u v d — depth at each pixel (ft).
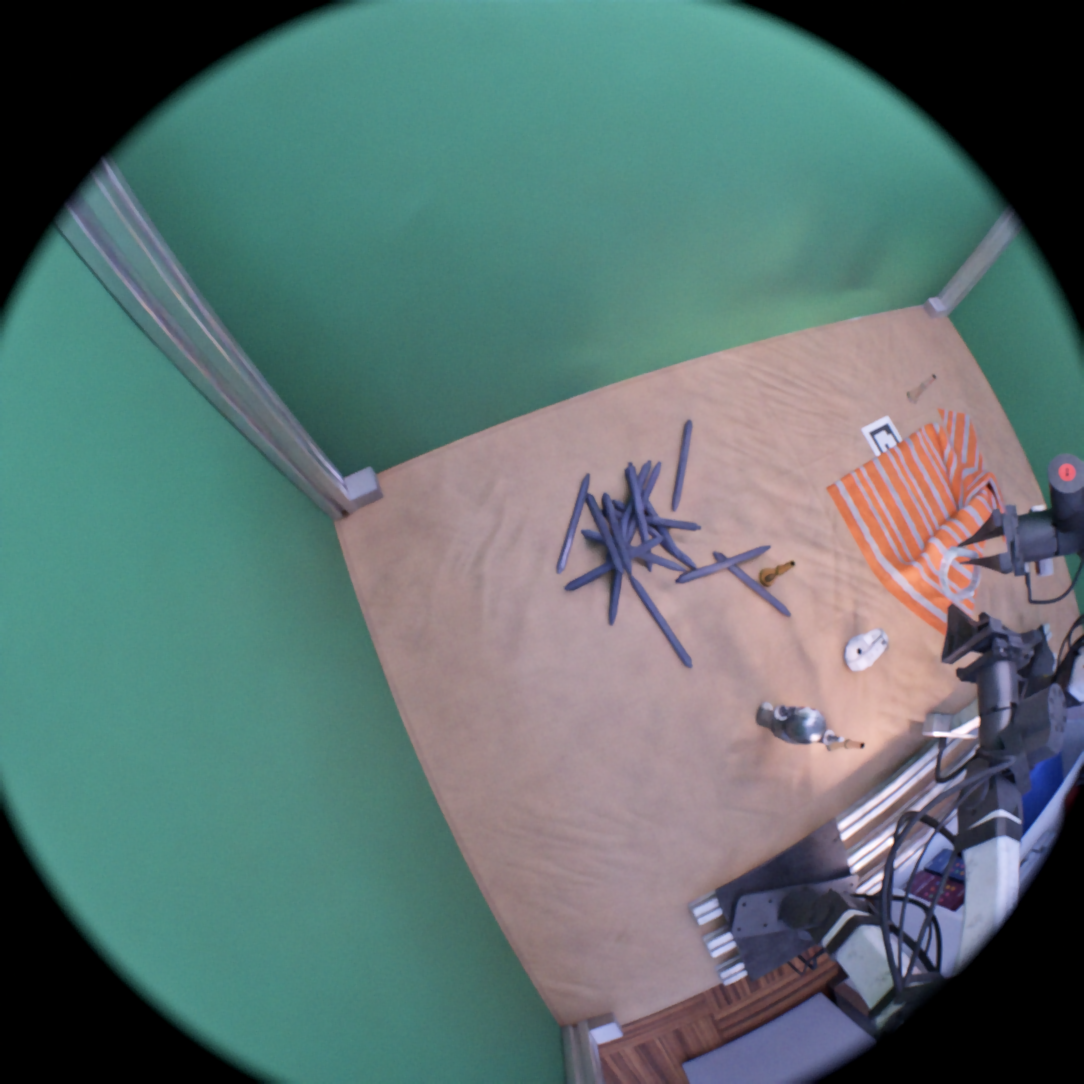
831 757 2.150
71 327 0.600
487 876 2.039
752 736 2.183
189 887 0.512
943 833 1.177
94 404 0.679
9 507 0.413
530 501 2.425
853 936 1.289
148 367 0.927
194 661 0.830
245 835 0.731
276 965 0.579
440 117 0.888
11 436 0.427
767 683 2.238
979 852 0.976
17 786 0.292
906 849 1.936
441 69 0.748
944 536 2.332
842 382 2.613
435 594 2.326
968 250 2.119
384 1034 0.697
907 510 2.430
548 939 1.963
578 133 1.062
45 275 0.491
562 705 2.221
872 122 1.079
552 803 2.122
